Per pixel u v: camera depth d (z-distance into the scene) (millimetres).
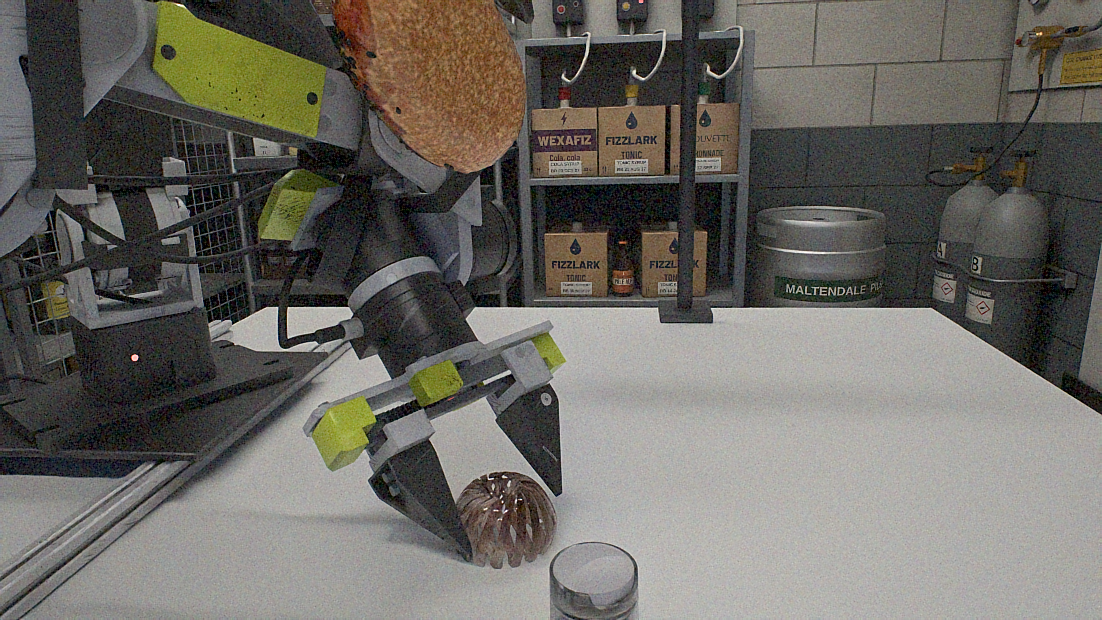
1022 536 381
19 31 247
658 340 735
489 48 251
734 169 2073
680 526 400
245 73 314
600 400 583
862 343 707
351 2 217
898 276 2451
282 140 376
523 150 2085
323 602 345
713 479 451
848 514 407
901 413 541
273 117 326
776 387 600
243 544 395
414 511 358
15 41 247
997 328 2009
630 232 2514
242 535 404
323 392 618
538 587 351
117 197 488
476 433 528
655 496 433
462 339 386
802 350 691
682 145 767
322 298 2711
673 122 2054
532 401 411
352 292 397
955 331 736
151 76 289
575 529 400
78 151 264
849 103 2324
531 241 2153
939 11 2226
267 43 228
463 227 423
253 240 2645
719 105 2030
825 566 361
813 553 372
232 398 540
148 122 486
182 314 534
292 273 400
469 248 429
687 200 779
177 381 535
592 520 409
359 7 217
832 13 2261
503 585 354
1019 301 1972
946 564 360
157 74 289
